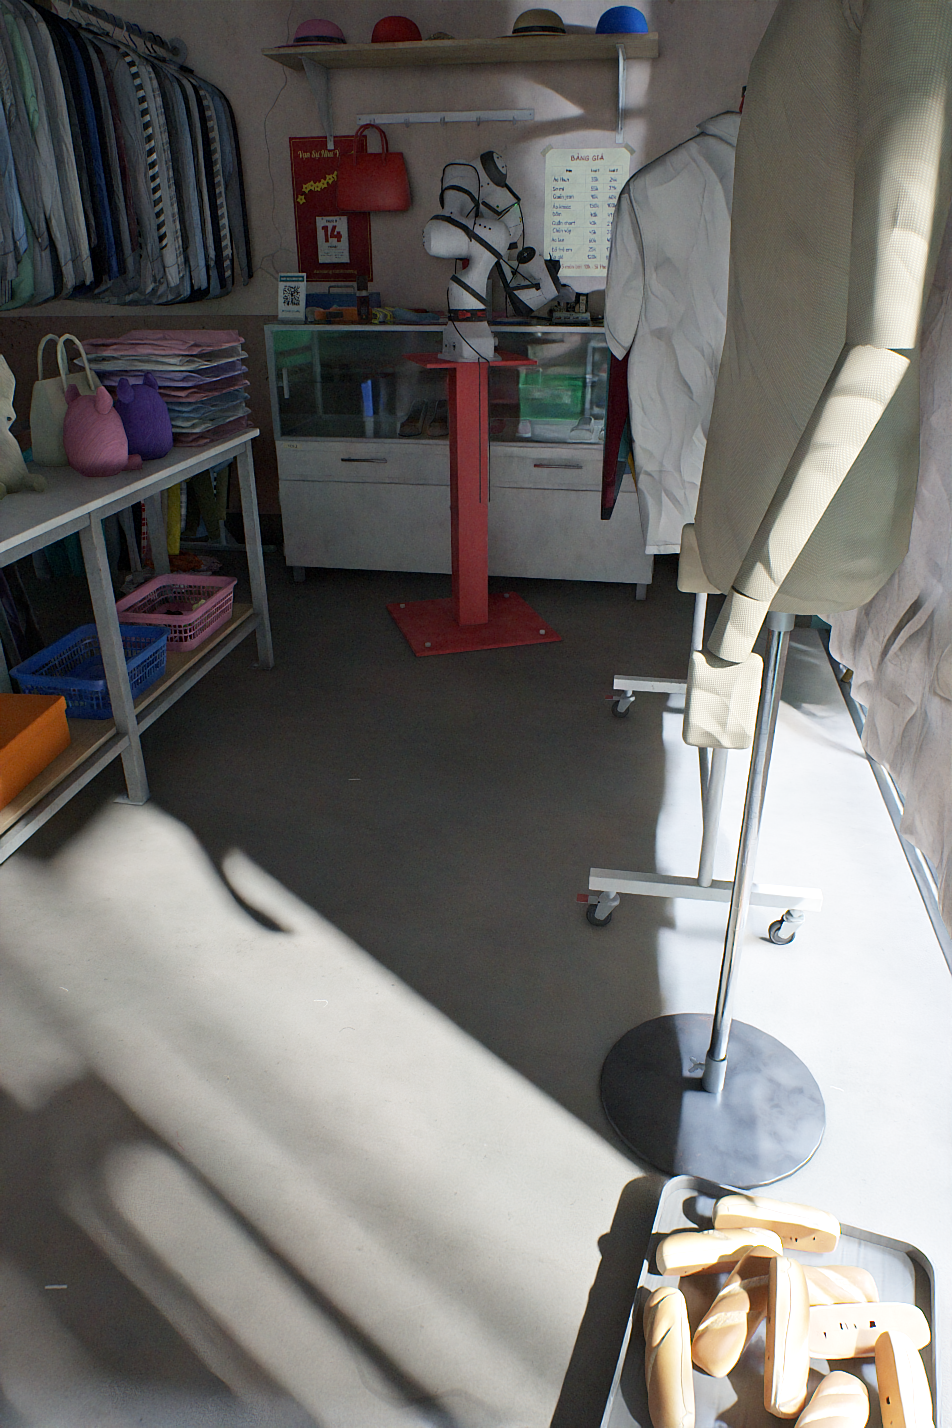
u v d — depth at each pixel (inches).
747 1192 48.46
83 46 98.46
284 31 130.86
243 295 147.72
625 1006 64.01
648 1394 39.49
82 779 77.83
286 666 116.83
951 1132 54.41
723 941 70.02
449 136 133.25
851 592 37.21
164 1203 50.53
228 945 69.75
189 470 91.91
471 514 121.60
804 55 30.33
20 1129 54.79
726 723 35.80
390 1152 53.55
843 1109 56.05
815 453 30.85
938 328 64.72
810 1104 55.81
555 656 119.45
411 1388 42.07
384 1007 64.00
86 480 81.50
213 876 77.51
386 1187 51.50
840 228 31.76
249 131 137.28
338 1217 49.85
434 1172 52.36
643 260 64.38
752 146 33.63
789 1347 39.39
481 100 130.61
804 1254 46.16
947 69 26.09
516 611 132.96
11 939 70.26
